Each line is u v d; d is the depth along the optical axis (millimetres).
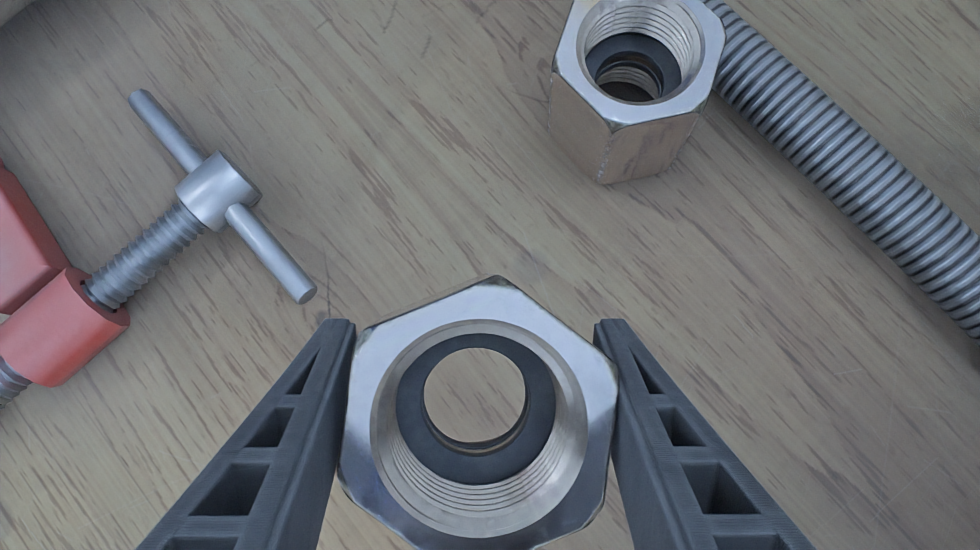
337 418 100
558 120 186
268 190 210
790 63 191
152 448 198
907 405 187
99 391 202
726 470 80
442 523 95
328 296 203
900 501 182
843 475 184
